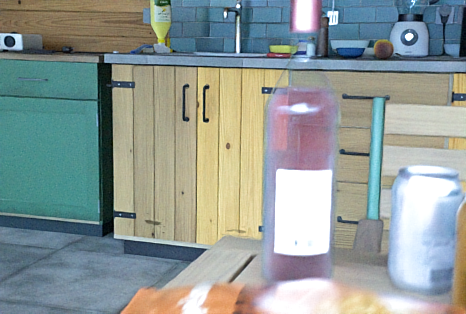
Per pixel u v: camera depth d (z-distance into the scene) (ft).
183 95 9.061
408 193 2.103
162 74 9.259
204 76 9.072
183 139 9.309
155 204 9.600
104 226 11.043
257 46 10.965
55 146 10.743
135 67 9.369
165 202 9.546
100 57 10.260
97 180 10.581
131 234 9.793
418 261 2.113
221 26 11.102
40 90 10.661
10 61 10.745
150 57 9.185
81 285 8.908
